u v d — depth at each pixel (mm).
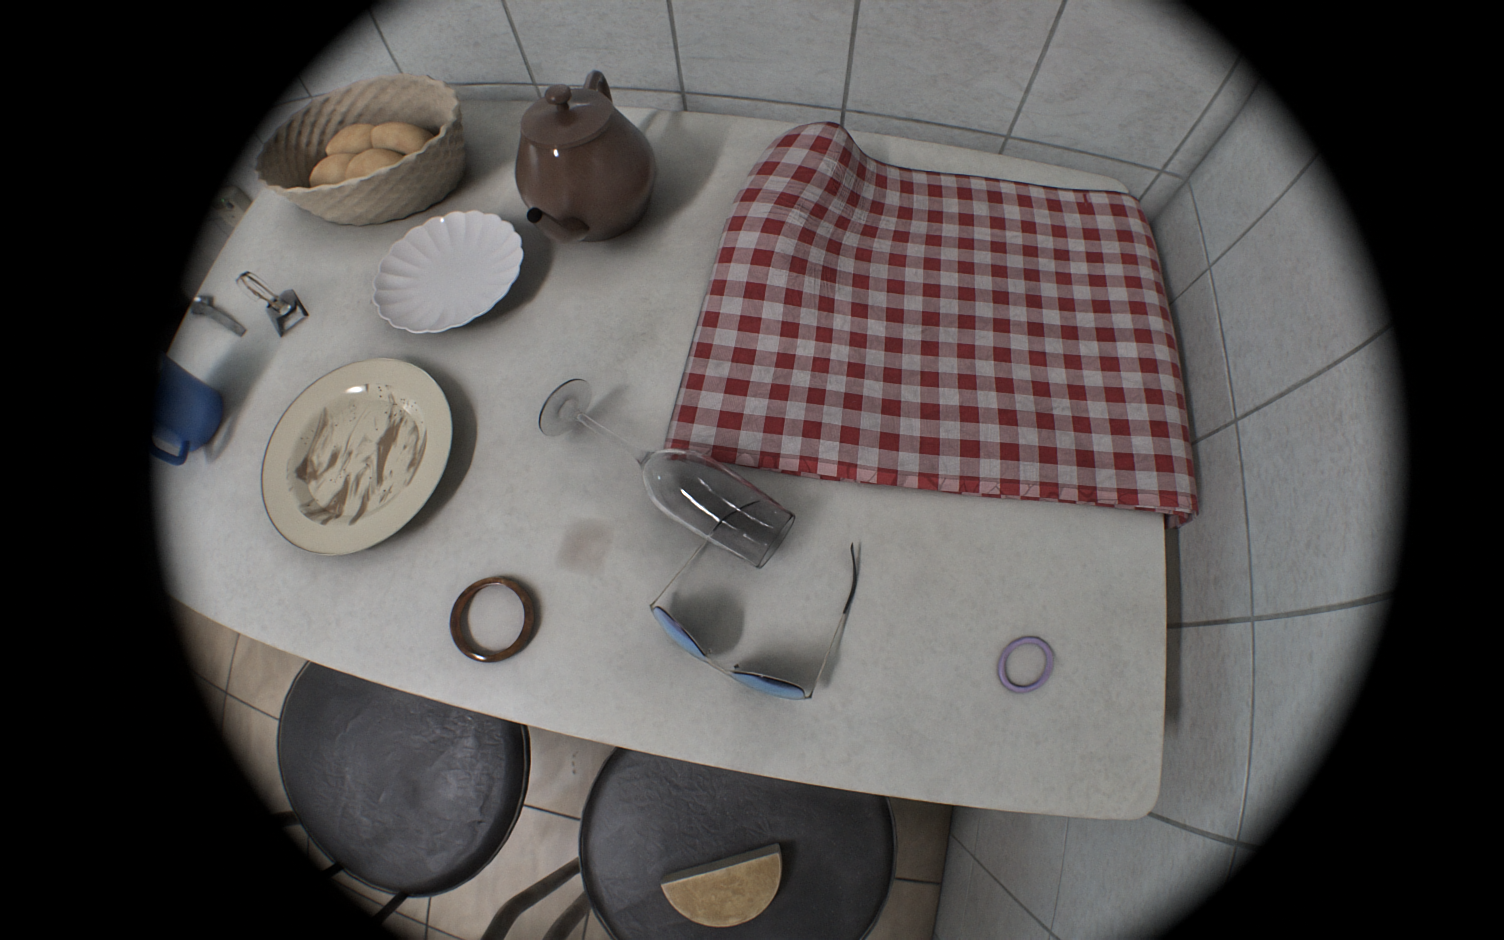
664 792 613
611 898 572
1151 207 671
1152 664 414
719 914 543
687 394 488
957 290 529
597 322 518
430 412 465
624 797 612
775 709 402
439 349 507
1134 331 506
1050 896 612
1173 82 503
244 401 487
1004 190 581
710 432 473
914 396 486
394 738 621
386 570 433
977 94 580
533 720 396
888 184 568
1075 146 615
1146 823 490
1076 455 468
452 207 572
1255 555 441
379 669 405
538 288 532
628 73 625
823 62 578
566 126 445
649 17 551
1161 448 463
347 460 461
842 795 617
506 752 628
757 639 420
